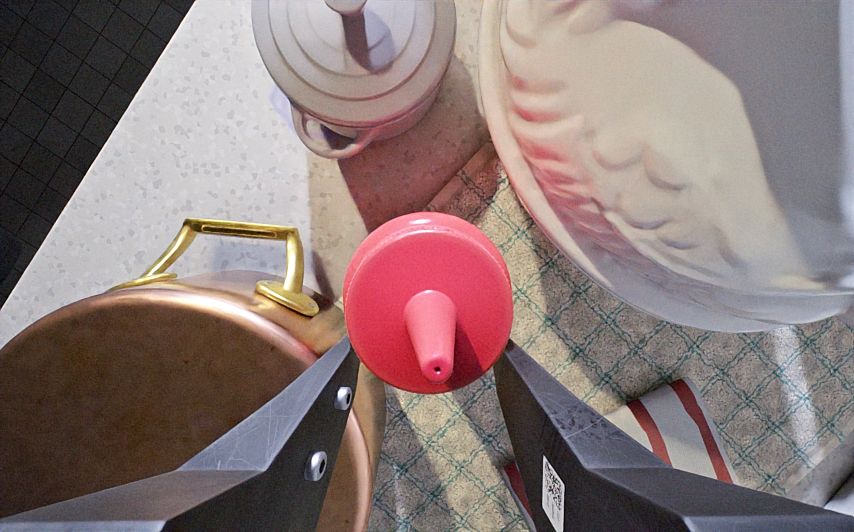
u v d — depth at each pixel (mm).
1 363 147
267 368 151
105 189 220
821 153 105
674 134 105
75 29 1022
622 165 112
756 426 249
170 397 151
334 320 205
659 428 234
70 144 1057
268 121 219
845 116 103
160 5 1024
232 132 219
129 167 219
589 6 103
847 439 258
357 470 158
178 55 212
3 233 1076
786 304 123
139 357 149
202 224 204
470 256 77
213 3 210
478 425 242
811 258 112
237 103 217
